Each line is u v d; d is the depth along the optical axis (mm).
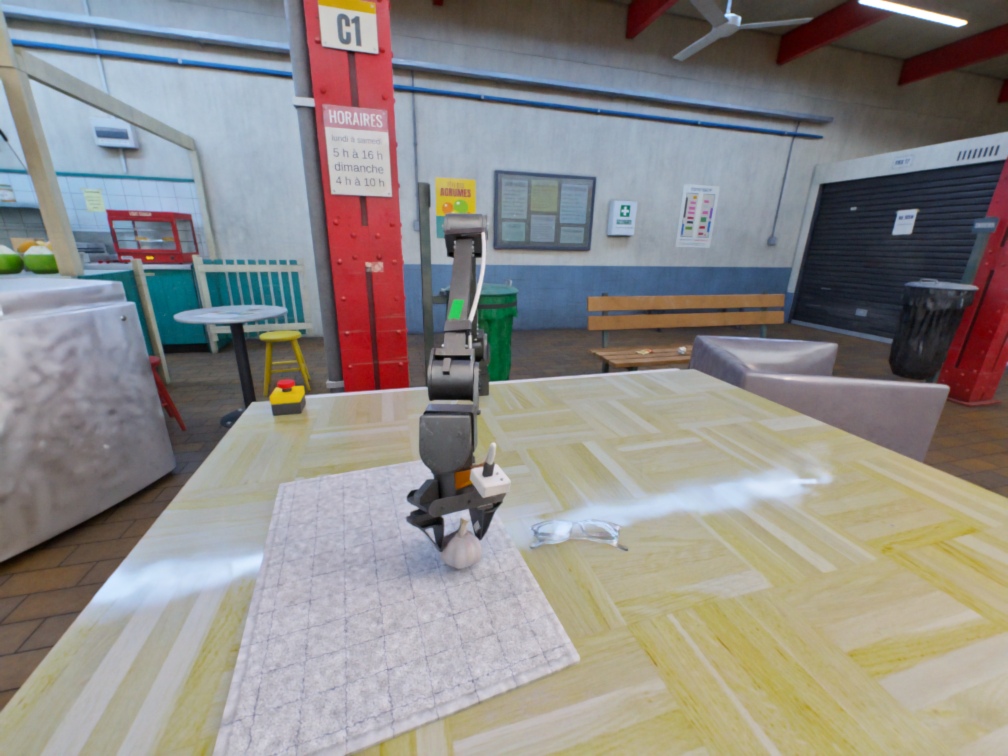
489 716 387
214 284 4048
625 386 1308
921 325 3083
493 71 4548
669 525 658
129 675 416
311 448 875
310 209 1813
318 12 1480
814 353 2026
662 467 831
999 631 486
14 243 3898
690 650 455
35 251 2536
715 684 420
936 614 507
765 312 3316
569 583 541
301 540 601
